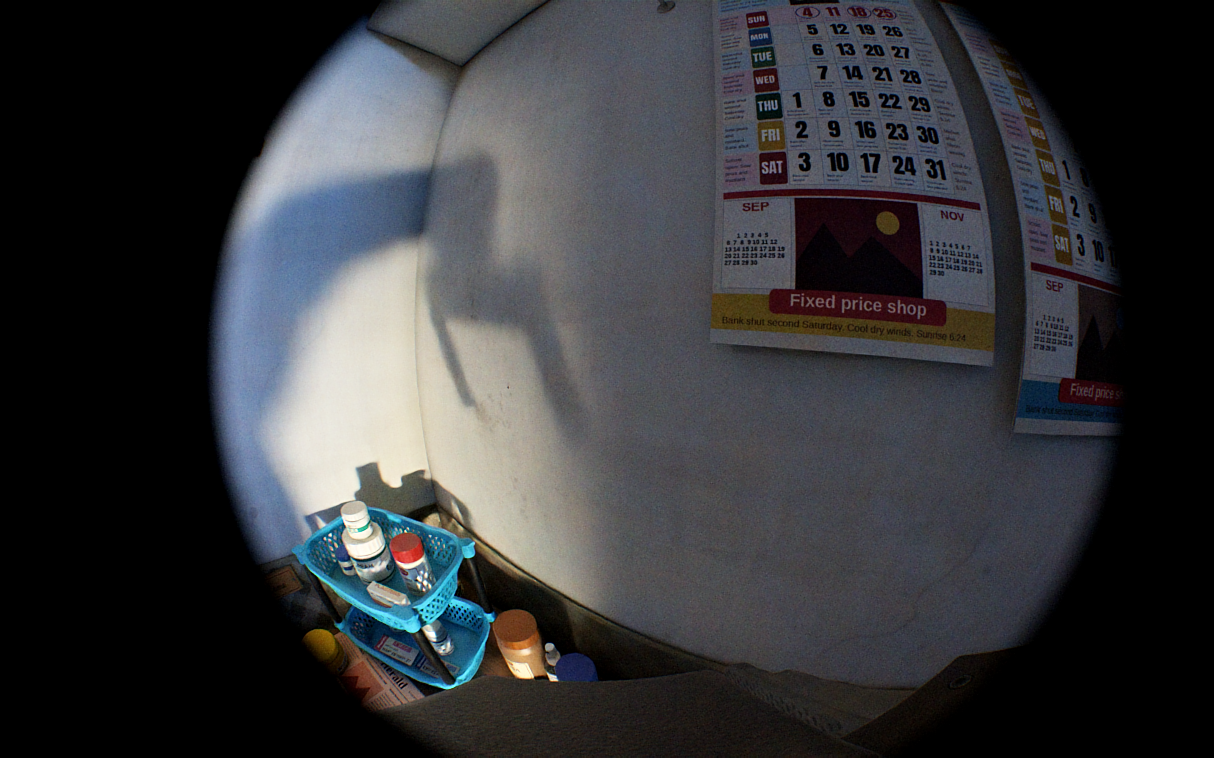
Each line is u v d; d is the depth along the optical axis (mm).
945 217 164
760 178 225
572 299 333
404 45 307
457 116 454
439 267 474
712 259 263
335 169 306
